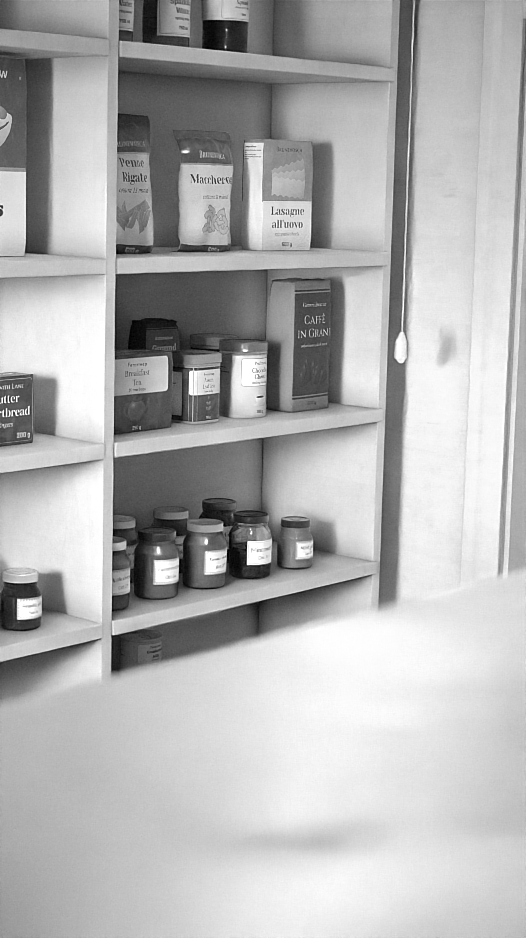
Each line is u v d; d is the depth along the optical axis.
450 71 3.171
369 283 3.188
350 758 0.264
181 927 0.203
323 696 0.296
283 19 3.259
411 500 3.329
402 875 0.220
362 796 0.248
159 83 3.084
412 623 0.346
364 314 3.203
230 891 0.214
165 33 2.827
